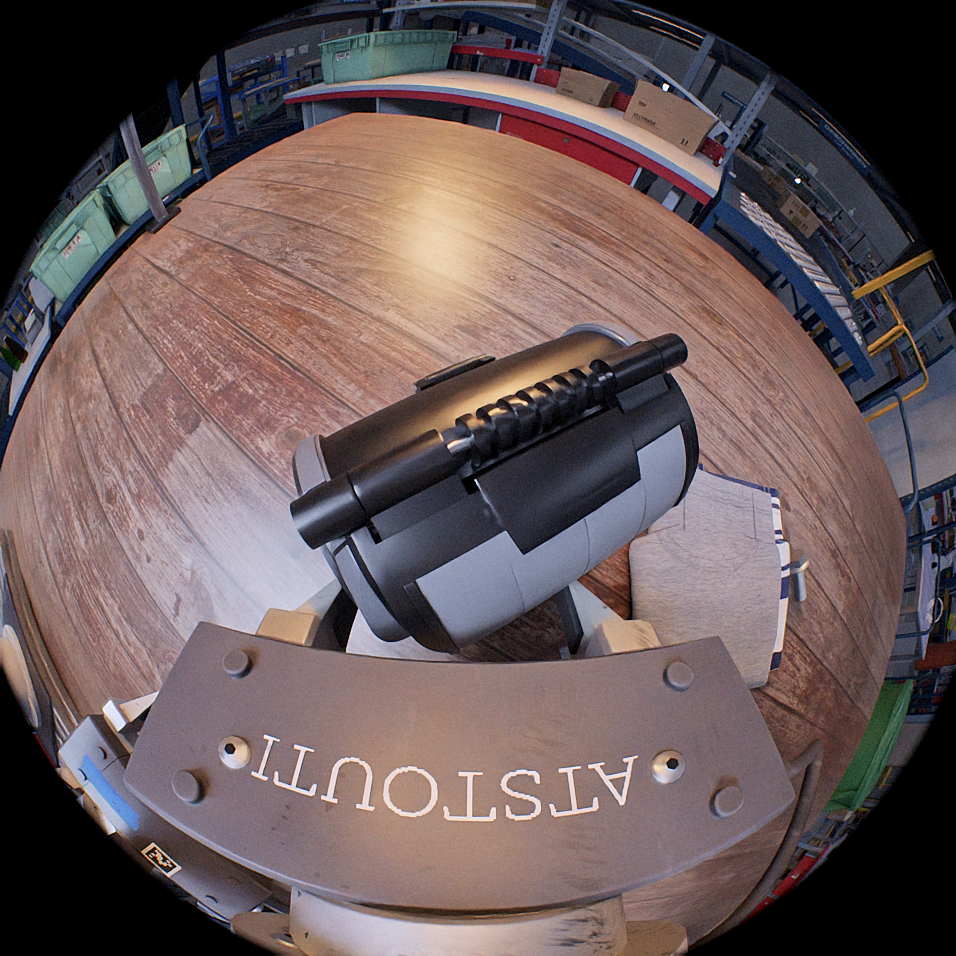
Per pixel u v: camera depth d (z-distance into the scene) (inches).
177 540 6.71
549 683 2.06
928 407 20.49
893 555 10.99
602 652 2.79
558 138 26.30
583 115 22.32
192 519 6.93
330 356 8.54
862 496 11.03
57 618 4.51
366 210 10.45
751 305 12.56
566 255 10.82
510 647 7.31
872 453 12.57
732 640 7.17
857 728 7.24
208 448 7.45
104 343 7.57
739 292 12.66
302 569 7.13
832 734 7.15
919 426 24.04
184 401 7.64
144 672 5.41
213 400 7.78
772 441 10.12
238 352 8.24
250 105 84.99
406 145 12.79
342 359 8.55
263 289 8.92
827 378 12.83
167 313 8.30
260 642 2.09
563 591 4.08
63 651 4.20
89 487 6.30
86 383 7.03
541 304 9.89
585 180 13.40
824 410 11.75
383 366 8.64
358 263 9.55
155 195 7.47
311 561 7.21
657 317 10.61
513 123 26.48
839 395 12.79
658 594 7.30
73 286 15.26
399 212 10.55
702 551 8.00
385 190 11.00
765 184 42.13
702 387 10.06
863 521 10.58
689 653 2.18
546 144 27.94
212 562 6.78
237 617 6.56
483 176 12.08
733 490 8.99
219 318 8.47
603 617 3.33
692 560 7.72
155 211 8.48
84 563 5.64
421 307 9.29
